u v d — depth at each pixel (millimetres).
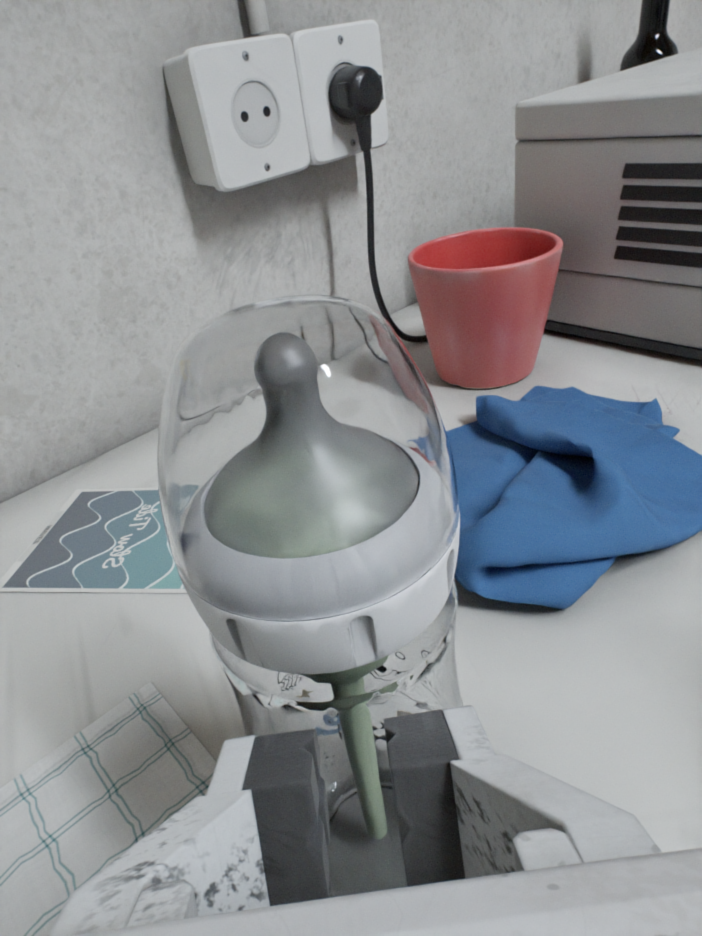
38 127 389
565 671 266
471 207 674
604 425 387
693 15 834
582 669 266
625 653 269
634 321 484
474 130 639
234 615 118
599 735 241
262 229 516
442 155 621
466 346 457
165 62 421
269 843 86
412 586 118
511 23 623
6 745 277
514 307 433
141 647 313
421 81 573
